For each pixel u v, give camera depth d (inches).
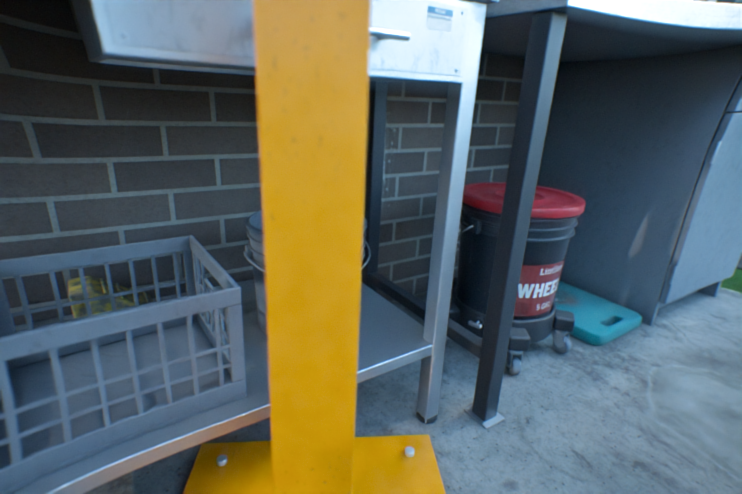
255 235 31.73
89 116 33.71
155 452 23.81
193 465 31.96
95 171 34.96
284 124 15.58
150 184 37.44
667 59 50.03
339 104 15.54
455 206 30.94
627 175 55.10
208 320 33.39
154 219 38.47
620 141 55.21
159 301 33.41
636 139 53.62
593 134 57.95
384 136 45.95
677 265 52.08
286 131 15.67
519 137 30.12
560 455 34.53
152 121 36.09
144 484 30.49
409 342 34.65
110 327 21.68
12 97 31.43
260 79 15.00
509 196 31.55
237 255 43.82
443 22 25.38
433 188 56.11
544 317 45.31
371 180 46.78
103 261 30.21
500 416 38.17
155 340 32.77
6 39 30.70
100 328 21.43
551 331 48.59
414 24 24.35
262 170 16.05
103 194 35.74
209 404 26.34
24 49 31.12
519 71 58.32
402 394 40.48
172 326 34.48
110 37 17.11
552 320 46.57
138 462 23.45
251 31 19.75
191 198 39.67
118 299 33.89
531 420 38.09
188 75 36.54
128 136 35.47
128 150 35.77
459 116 28.54
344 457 21.11
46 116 32.46
